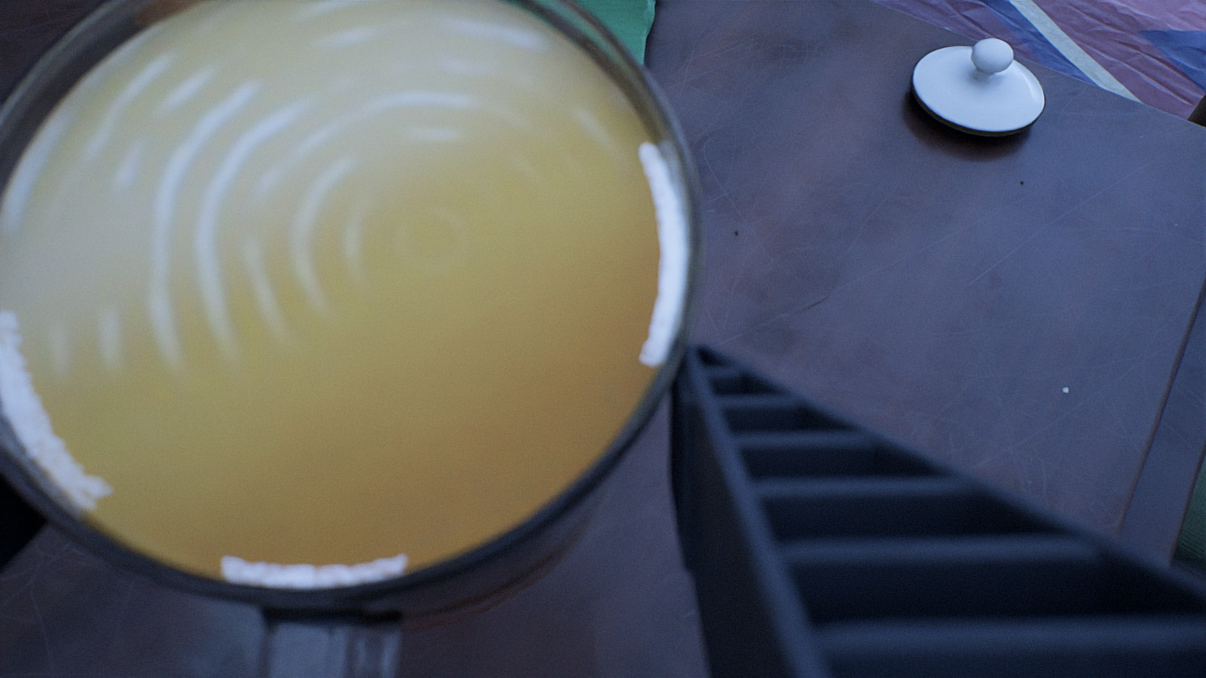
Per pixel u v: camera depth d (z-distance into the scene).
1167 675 0.055
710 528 0.086
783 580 0.061
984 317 0.296
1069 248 0.315
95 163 0.115
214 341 0.107
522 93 0.123
